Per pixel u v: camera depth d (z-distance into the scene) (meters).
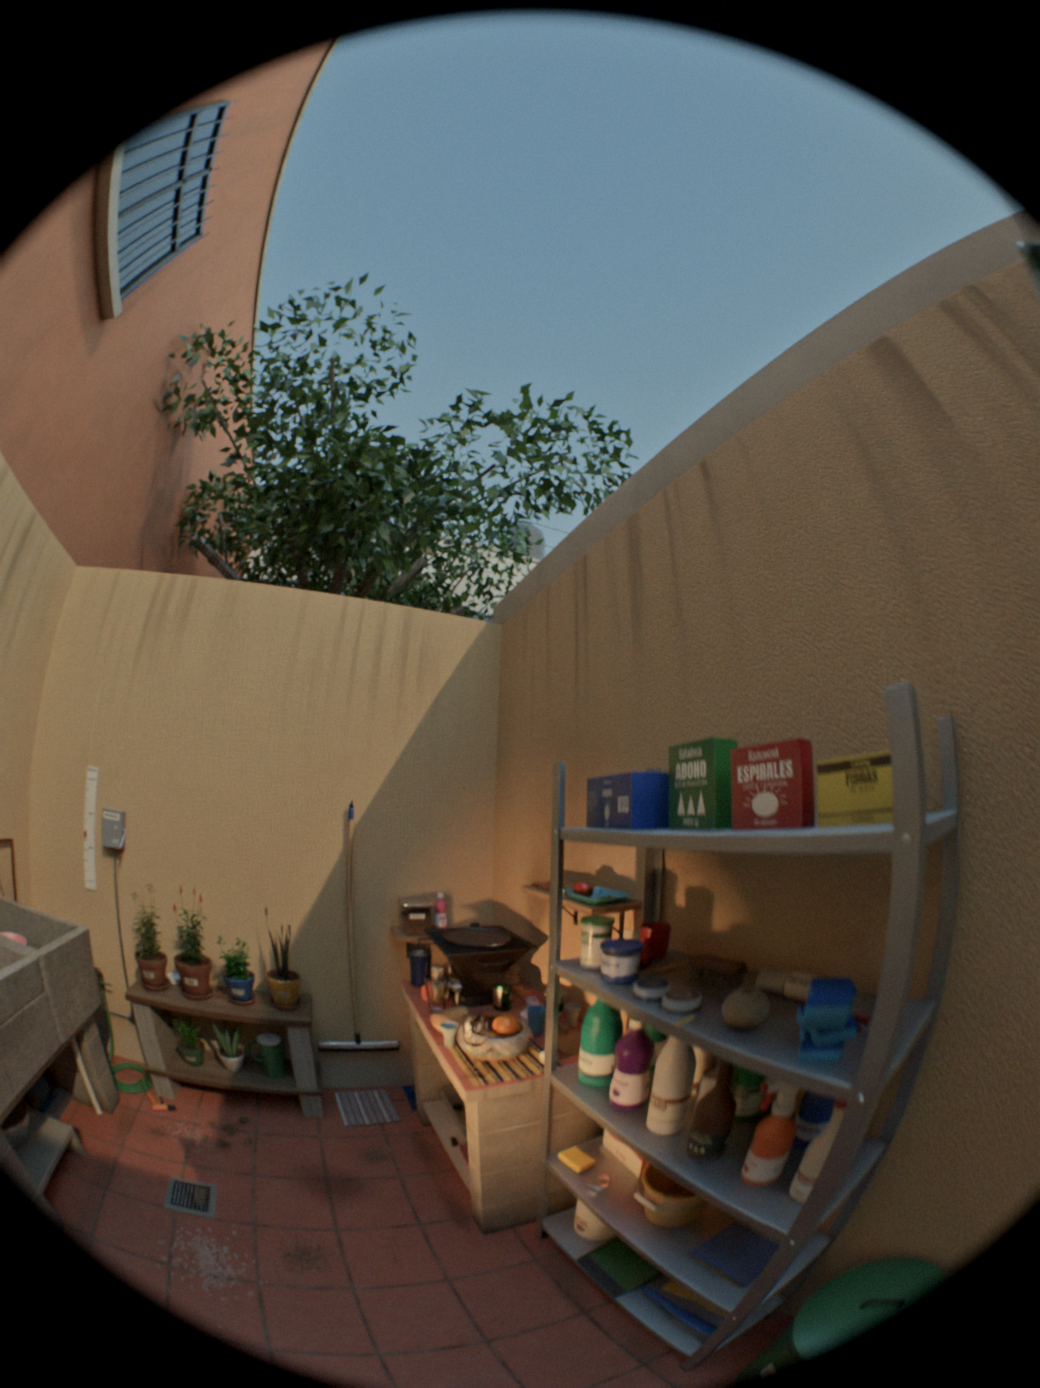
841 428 0.717
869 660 0.700
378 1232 0.644
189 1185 0.502
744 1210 0.317
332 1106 1.389
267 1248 0.386
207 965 1.334
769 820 0.636
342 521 2.593
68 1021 0.605
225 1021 1.363
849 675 0.742
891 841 0.373
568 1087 0.827
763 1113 0.595
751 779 0.682
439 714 2.262
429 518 2.502
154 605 1.636
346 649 2.098
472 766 2.291
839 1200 0.251
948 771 0.516
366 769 2.044
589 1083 0.831
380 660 2.170
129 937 1.289
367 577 3.504
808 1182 0.304
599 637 1.609
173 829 1.541
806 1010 0.415
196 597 1.757
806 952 0.717
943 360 0.416
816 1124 0.438
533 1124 0.921
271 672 1.904
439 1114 1.339
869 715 0.693
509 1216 0.779
